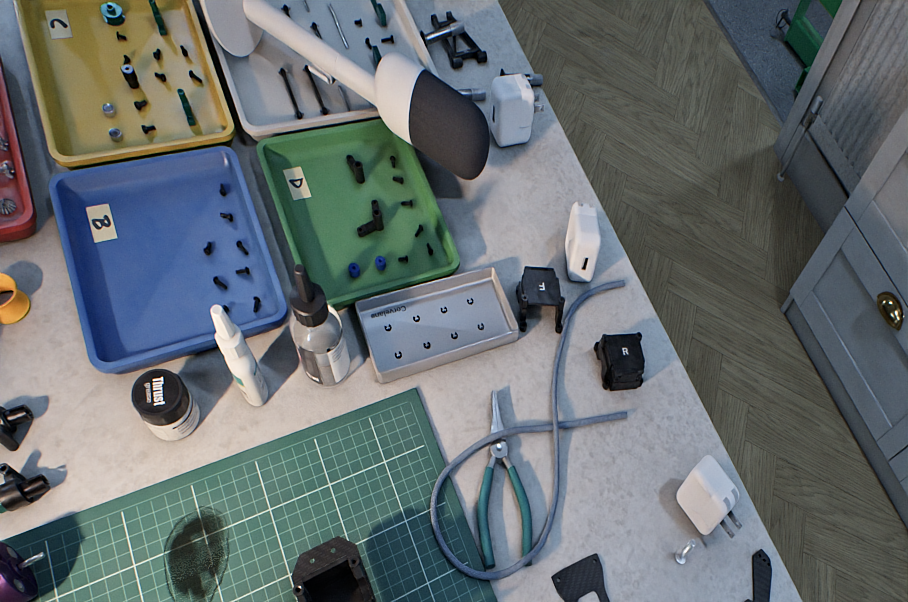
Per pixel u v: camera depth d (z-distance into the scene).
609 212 1.664
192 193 0.467
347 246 0.488
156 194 0.459
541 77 0.617
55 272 0.421
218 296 0.443
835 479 1.543
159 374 0.387
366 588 0.350
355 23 0.577
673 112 1.895
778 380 1.611
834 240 1.457
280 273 0.468
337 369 0.432
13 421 0.371
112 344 0.410
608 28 1.958
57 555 0.358
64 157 0.434
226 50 0.523
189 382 0.419
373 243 0.495
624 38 1.962
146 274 0.434
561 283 0.539
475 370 0.484
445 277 0.501
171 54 0.508
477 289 0.508
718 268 1.701
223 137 0.478
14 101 0.459
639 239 1.659
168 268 0.440
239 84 0.515
